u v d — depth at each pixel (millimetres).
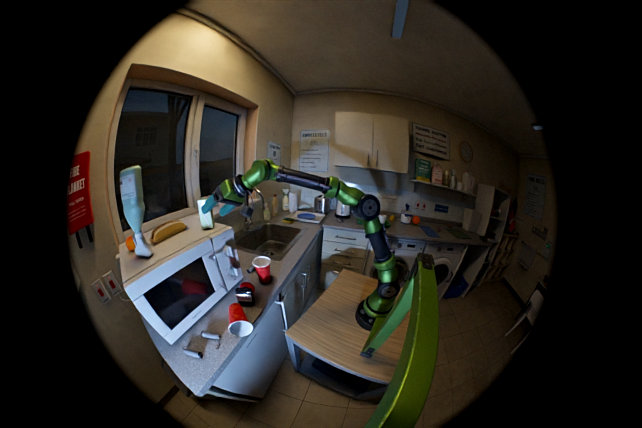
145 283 155
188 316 269
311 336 432
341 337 425
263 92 1007
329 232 1383
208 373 147
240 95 777
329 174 1792
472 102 531
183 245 325
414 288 152
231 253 465
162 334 147
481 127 779
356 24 314
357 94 1363
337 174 1763
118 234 232
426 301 106
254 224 1256
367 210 371
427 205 1504
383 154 1267
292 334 436
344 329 462
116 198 220
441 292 1189
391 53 540
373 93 1296
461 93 541
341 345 389
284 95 1356
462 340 500
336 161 1430
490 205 858
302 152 1801
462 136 1027
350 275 812
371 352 273
